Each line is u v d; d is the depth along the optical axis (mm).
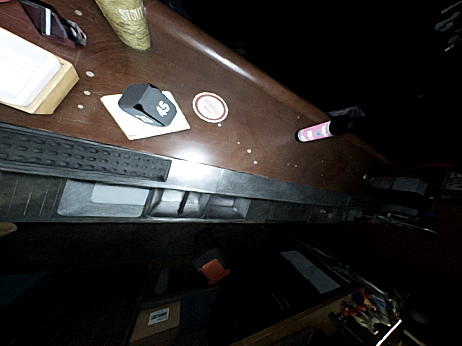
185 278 1370
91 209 489
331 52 1838
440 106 2068
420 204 1242
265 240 1925
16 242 901
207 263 1030
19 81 170
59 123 205
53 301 766
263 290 1131
